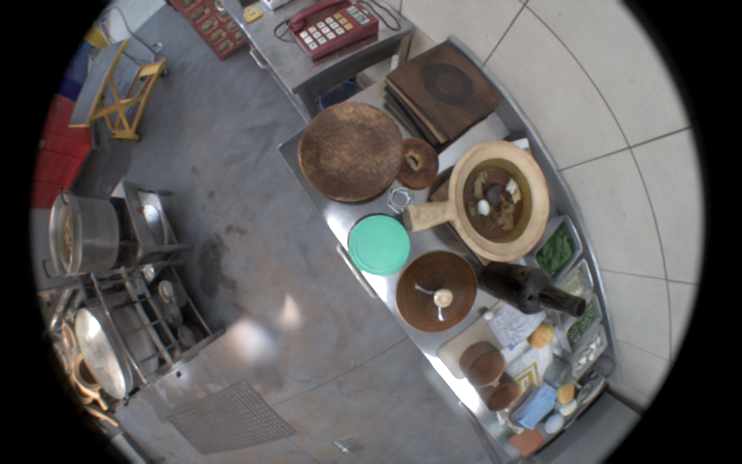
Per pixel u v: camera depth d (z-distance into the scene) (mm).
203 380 1363
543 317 498
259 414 1349
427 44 588
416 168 501
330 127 496
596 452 317
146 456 1284
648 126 180
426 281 491
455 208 419
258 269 1393
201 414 1348
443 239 516
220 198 1409
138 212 981
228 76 1441
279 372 1368
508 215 443
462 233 417
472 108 447
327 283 1388
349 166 494
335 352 1373
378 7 560
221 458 1325
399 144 472
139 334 735
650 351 289
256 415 1348
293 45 556
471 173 461
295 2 564
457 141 523
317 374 1368
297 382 1365
